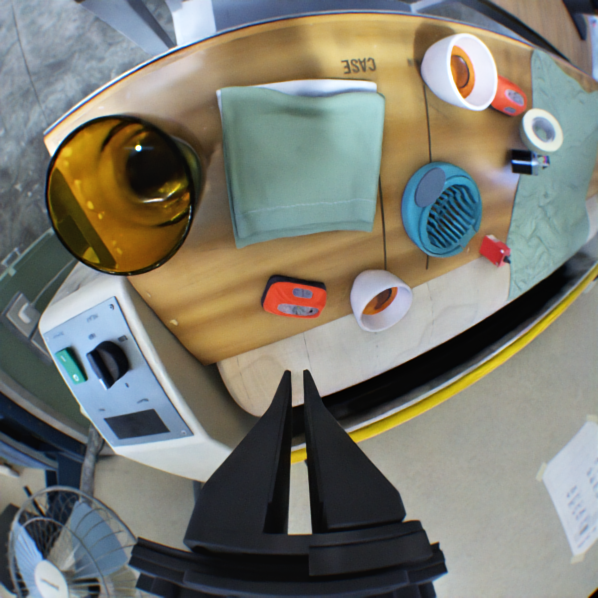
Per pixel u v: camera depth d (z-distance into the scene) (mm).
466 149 192
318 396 95
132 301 200
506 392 444
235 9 431
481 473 340
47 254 556
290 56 125
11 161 588
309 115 143
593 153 217
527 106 162
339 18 109
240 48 115
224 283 227
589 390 312
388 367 330
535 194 249
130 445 225
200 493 51
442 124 173
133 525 393
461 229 229
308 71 134
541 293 415
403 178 202
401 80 145
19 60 324
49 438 384
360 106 142
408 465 421
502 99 140
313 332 296
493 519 250
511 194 240
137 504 446
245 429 338
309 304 234
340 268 249
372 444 485
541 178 232
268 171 162
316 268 242
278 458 65
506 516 239
